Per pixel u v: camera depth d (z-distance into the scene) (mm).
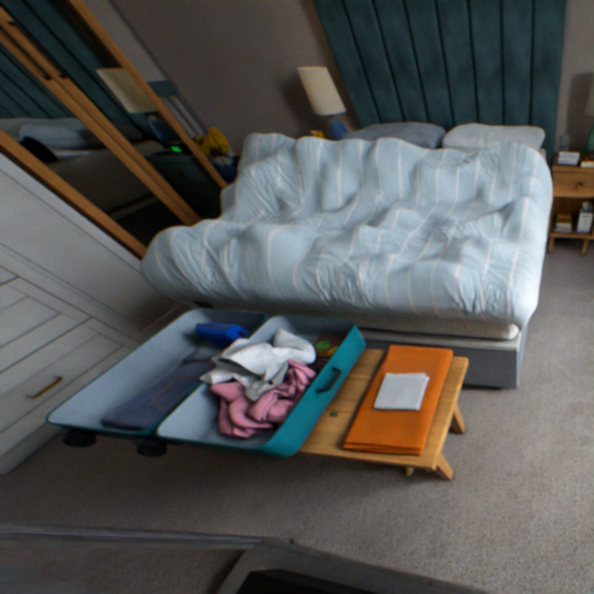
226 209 1045
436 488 1062
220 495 1055
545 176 1103
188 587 882
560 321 1651
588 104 1486
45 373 1155
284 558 795
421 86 1587
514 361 1083
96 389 696
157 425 616
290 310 997
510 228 902
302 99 1756
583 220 1935
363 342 866
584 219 1928
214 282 849
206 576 899
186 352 864
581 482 1069
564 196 1758
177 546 630
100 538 515
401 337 1046
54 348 1167
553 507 1015
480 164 1093
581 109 1635
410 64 1507
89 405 687
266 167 1005
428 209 1052
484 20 1349
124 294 1346
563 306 1738
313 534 970
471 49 1443
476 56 1452
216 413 715
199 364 803
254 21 1502
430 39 1422
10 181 1037
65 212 1158
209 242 827
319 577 766
